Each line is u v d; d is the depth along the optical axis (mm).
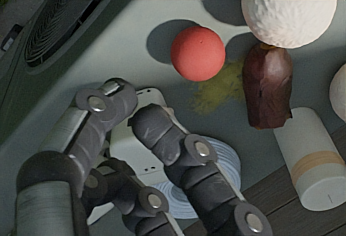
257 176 714
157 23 492
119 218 767
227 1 479
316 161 526
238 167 632
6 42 1227
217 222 138
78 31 590
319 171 515
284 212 951
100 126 131
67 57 590
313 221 880
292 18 394
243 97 585
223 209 139
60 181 104
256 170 702
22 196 101
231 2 481
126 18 484
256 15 412
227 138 641
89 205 154
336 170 511
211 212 140
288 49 534
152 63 532
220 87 567
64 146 115
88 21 580
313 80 574
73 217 98
